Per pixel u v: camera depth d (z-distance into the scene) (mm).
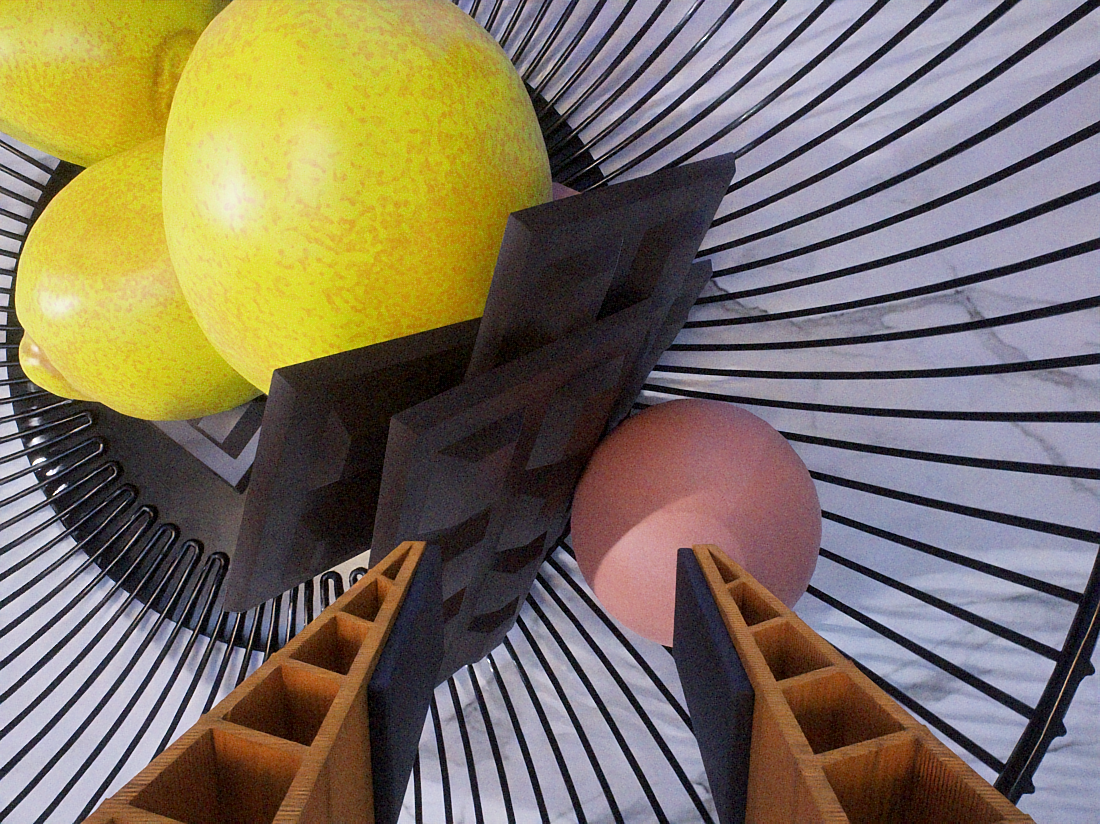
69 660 251
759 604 82
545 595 243
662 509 150
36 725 251
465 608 185
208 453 246
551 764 240
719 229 245
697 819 237
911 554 237
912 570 236
